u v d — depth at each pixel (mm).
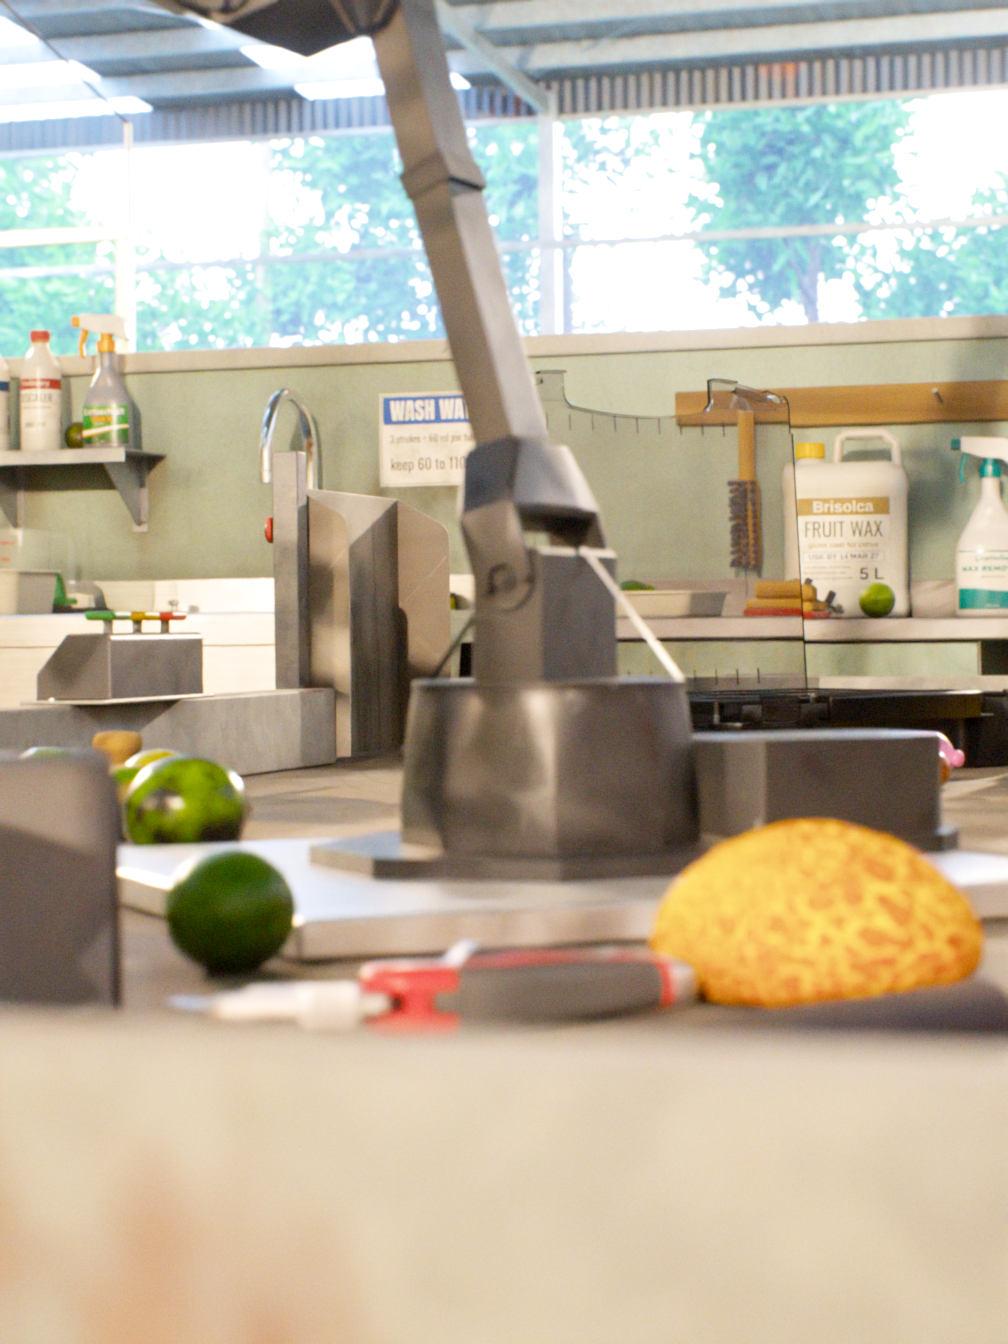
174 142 16696
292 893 1014
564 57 15238
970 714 2355
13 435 4778
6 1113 357
